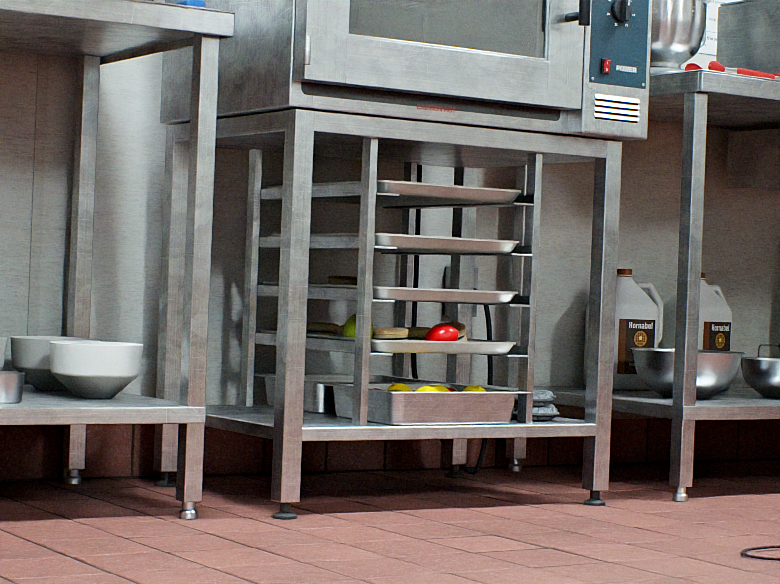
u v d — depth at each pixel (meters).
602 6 3.464
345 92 3.204
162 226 3.616
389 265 4.061
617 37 3.486
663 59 3.948
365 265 3.287
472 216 3.988
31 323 3.594
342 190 3.396
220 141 3.502
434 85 3.256
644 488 3.915
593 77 3.454
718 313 4.301
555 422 3.555
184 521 3.100
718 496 3.813
